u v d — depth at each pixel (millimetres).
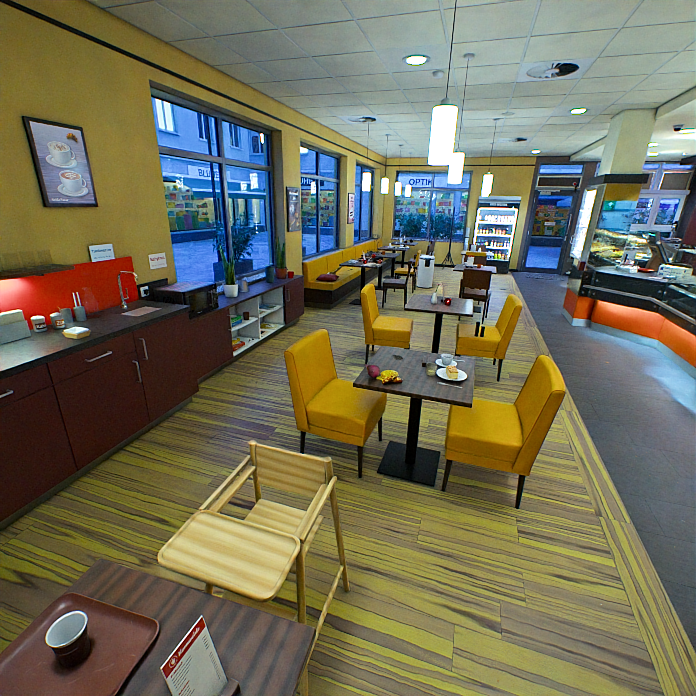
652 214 9625
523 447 2186
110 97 2868
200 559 1142
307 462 1495
